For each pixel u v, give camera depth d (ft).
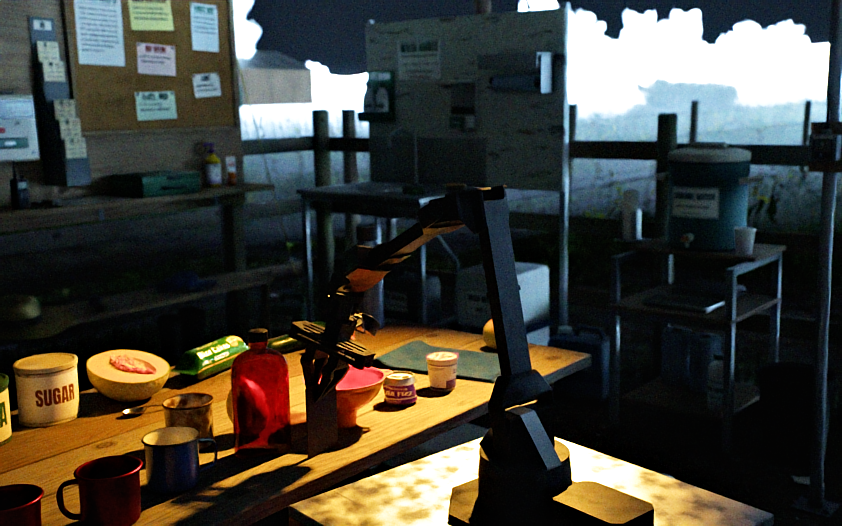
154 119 13.834
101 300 13.032
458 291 14.123
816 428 9.884
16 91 12.312
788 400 11.028
